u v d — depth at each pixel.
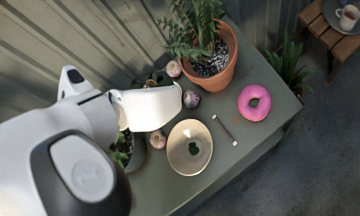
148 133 0.746
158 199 0.666
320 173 1.191
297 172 1.244
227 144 0.634
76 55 0.638
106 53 0.685
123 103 0.314
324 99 1.294
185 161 0.649
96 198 0.173
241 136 0.625
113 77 0.797
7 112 0.625
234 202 1.336
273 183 1.281
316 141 1.248
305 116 1.314
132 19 0.660
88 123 0.249
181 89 0.745
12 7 0.432
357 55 1.274
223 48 0.604
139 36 0.725
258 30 1.112
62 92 0.295
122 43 0.707
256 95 0.611
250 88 0.617
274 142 0.893
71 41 0.595
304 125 1.302
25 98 0.633
